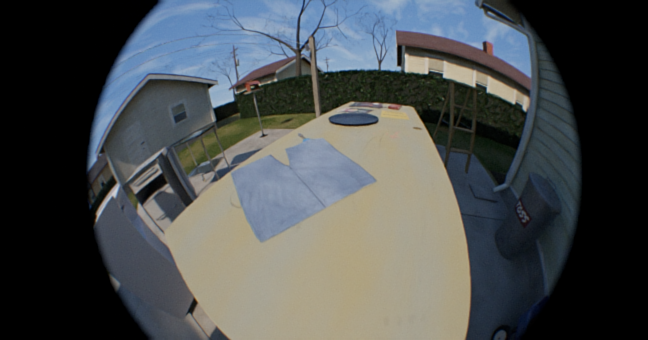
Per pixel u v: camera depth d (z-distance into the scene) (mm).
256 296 163
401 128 760
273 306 153
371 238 253
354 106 1344
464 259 176
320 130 777
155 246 373
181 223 269
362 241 249
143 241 252
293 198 350
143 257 216
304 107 4779
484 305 356
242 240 252
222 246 234
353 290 178
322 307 157
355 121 889
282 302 161
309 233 271
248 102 5537
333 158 501
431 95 3097
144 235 298
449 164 1778
